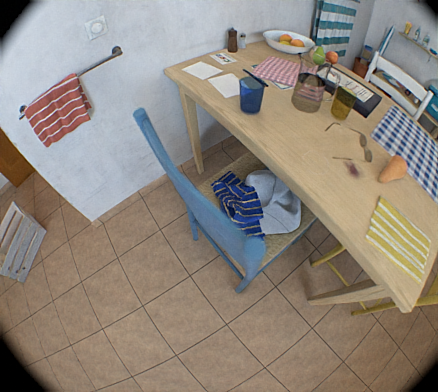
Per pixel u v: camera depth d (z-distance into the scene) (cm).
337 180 48.5
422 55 110.2
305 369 76.8
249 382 75.0
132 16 53.0
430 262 34.7
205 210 33.8
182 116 108.7
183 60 83.1
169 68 79.2
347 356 77.2
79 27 42.9
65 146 72.3
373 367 69.2
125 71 69.6
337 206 44.7
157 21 60.9
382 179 46.2
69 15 36.7
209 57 83.7
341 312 92.5
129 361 78.4
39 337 73.5
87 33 46.3
